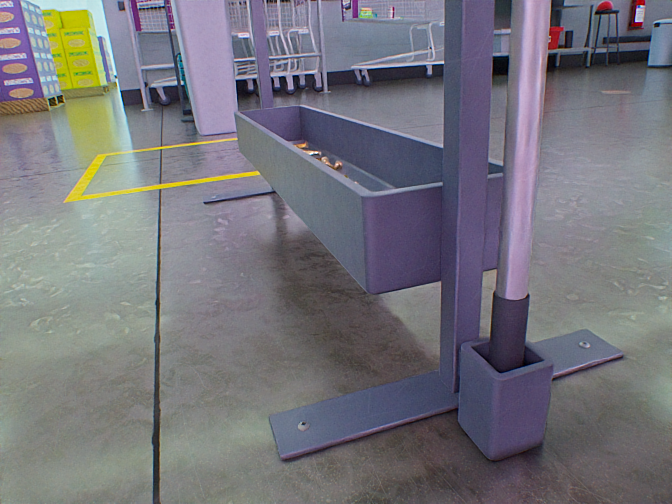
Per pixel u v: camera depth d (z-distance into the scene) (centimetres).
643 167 132.2
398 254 46.0
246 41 506.7
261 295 75.6
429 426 47.1
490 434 41.4
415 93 388.3
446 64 40.3
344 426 47.0
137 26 410.0
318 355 59.6
